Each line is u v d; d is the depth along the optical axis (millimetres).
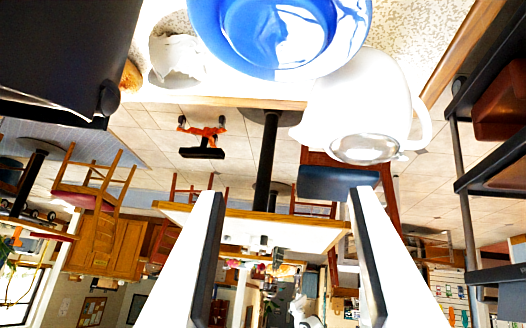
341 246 2368
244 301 4875
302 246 1614
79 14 201
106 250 2528
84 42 200
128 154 2771
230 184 3224
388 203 1340
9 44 167
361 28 207
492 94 1159
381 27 300
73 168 3349
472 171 1129
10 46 167
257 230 1344
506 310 956
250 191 3367
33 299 6645
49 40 182
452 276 4838
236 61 252
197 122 2083
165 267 65
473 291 4655
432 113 1689
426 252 5005
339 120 278
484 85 1211
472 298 4663
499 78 1116
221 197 80
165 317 57
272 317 10163
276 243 1619
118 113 2088
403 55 330
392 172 2479
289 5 185
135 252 5126
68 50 190
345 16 200
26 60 170
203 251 68
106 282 4944
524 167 1037
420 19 286
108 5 222
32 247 5701
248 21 199
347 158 303
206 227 72
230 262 2577
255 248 1480
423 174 2447
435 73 349
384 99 268
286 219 1142
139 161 2905
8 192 2727
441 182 2553
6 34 168
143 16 320
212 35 228
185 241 69
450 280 4816
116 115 2118
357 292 6545
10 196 2761
